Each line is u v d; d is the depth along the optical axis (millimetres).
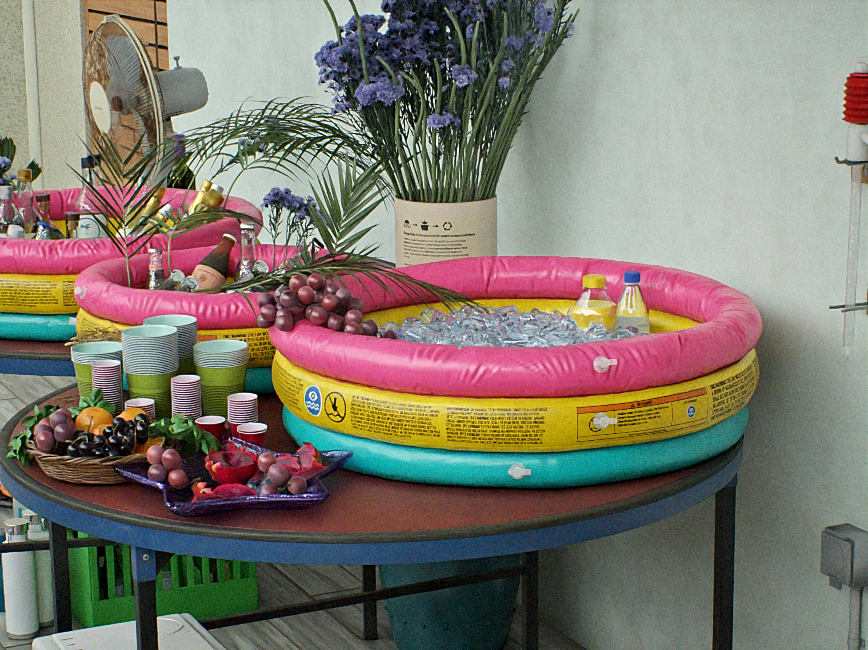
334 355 3275
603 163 4260
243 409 3446
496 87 4479
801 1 3569
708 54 3856
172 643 3587
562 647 4568
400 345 3217
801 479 3724
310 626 4719
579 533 3108
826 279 3590
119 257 4253
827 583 3683
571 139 4374
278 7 5859
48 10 8168
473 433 3179
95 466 3245
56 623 3827
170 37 6785
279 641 4628
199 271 4170
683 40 3930
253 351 3783
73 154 8046
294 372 3396
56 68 8146
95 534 3170
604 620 4465
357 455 3299
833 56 3502
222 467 3213
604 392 3193
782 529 3797
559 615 4658
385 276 3714
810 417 3678
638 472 3250
